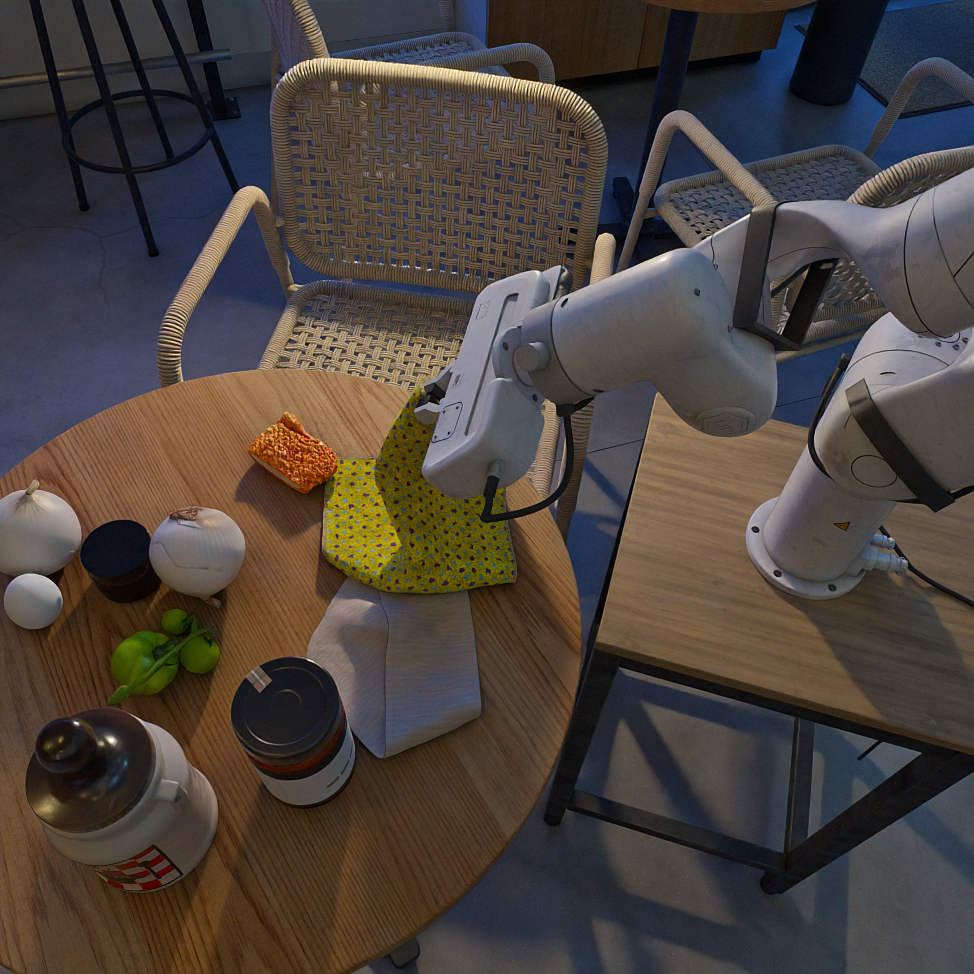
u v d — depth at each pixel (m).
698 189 1.652
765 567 0.868
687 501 0.927
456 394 0.651
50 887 0.613
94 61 1.816
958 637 0.839
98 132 2.474
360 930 0.602
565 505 1.130
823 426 0.642
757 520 0.903
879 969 1.256
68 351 1.951
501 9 2.357
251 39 2.545
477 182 1.281
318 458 0.825
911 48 2.899
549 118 1.194
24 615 0.697
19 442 1.790
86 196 2.294
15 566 0.715
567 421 0.620
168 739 0.579
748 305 0.571
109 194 2.302
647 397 1.920
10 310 2.025
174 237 2.203
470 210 2.307
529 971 1.241
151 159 2.403
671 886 1.314
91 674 0.709
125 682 0.668
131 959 0.587
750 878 1.325
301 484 0.807
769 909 1.299
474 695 0.696
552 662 0.728
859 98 2.712
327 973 0.586
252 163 2.406
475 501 0.806
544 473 1.216
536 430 0.623
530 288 0.666
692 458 0.963
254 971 0.585
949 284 0.465
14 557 0.711
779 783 1.413
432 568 0.737
